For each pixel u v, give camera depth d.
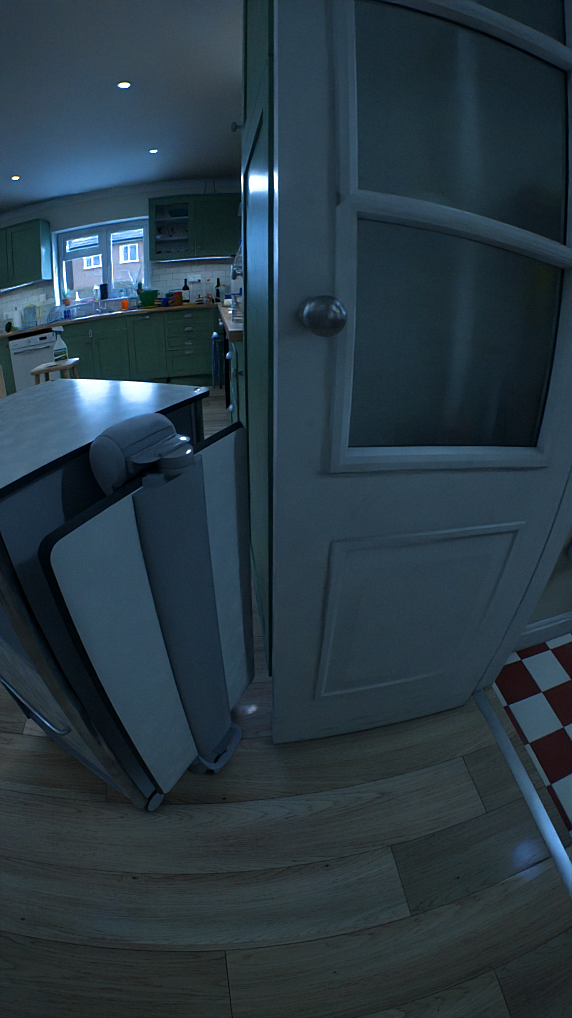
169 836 0.721
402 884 0.602
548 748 0.845
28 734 0.914
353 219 0.398
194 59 1.152
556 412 0.566
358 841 0.713
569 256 0.425
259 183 0.600
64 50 0.880
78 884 0.574
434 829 0.714
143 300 3.886
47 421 0.513
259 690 1.128
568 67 0.258
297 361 0.490
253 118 0.549
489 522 0.669
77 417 0.518
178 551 0.466
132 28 0.840
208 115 1.846
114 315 3.618
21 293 3.753
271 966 0.455
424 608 0.749
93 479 0.467
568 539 0.964
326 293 0.449
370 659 0.807
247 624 0.746
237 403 1.648
